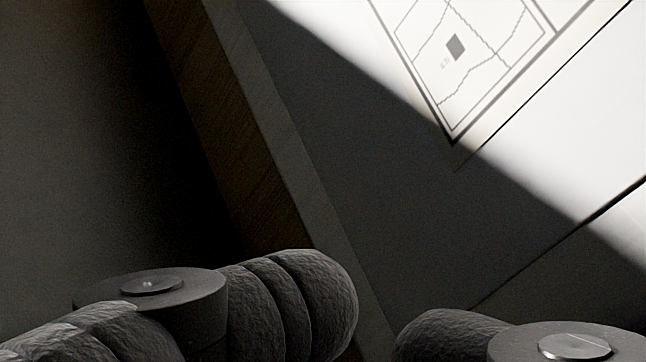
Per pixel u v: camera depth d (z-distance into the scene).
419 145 0.201
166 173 0.358
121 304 0.098
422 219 0.202
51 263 0.303
